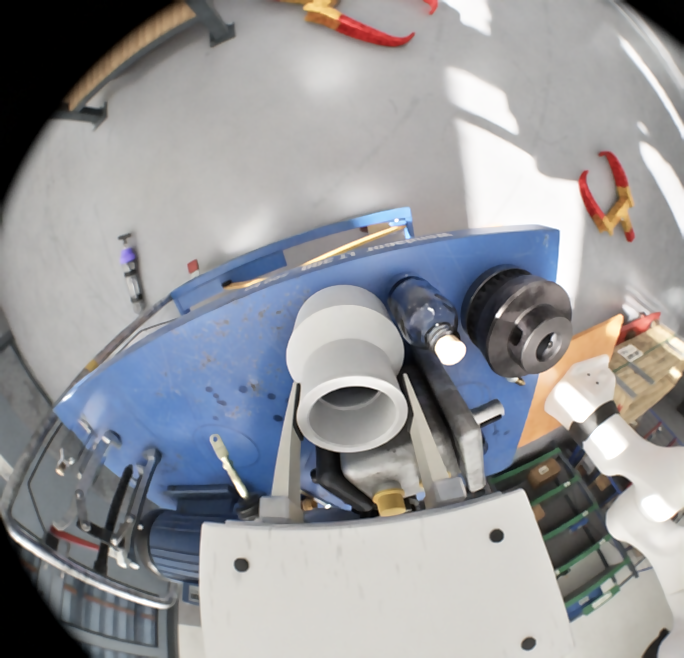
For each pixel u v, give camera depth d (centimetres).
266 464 31.3
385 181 73.7
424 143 67.0
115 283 59.4
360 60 41.7
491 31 33.2
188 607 107.2
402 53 41.5
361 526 8.0
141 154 36.4
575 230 98.3
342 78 45.7
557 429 221.9
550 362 19.8
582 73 41.9
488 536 7.8
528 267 22.6
